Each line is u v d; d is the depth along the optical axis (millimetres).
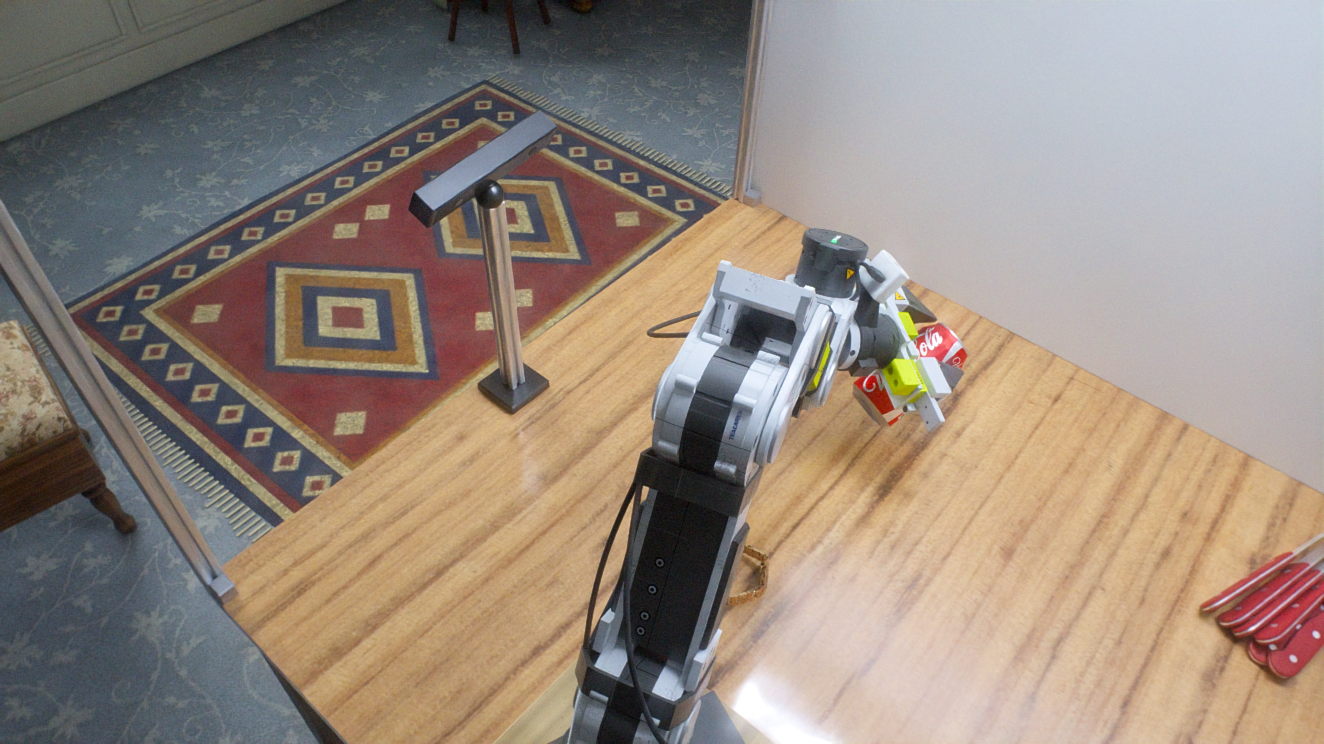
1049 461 1021
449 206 805
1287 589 897
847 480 995
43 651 1628
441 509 952
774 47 1162
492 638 856
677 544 614
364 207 2528
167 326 2190
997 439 1041
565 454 1007
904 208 1167
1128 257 1002
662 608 627
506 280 945
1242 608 877
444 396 2066
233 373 2093
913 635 872
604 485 980
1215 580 923
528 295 2304
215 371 2095
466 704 812
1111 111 927
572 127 2834
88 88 2816
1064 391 1095
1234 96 845
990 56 980
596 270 2377
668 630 628
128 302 2242
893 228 1196
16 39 2605
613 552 924
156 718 1554
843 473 1001
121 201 2522
